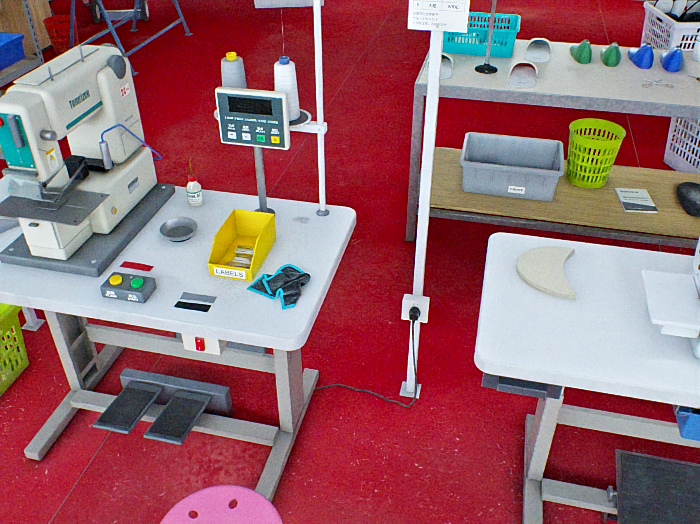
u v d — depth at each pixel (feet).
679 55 9.324
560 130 14.038
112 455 7.279
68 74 5.539
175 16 21.035
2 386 7.990
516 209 10.196
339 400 7.916
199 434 7.510
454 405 7.846
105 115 6.010
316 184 12.185
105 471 7.110
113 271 5.851
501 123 14.338
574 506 6.745
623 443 7.386
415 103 9.300
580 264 5.910
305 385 7.898
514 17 10.326
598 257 5.996
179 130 14.106
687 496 6.368
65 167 6.316
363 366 8.377
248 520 4.960
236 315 5.360
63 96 5.404
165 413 7.165
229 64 5.850
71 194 5.873
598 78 9.260
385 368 8.346
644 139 13.667
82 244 6.021
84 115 5.707
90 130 6.143
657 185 10.786
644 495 6.399
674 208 10.203
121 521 6.627
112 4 22.215
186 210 6.684
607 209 10.186
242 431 7.216
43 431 7.351
